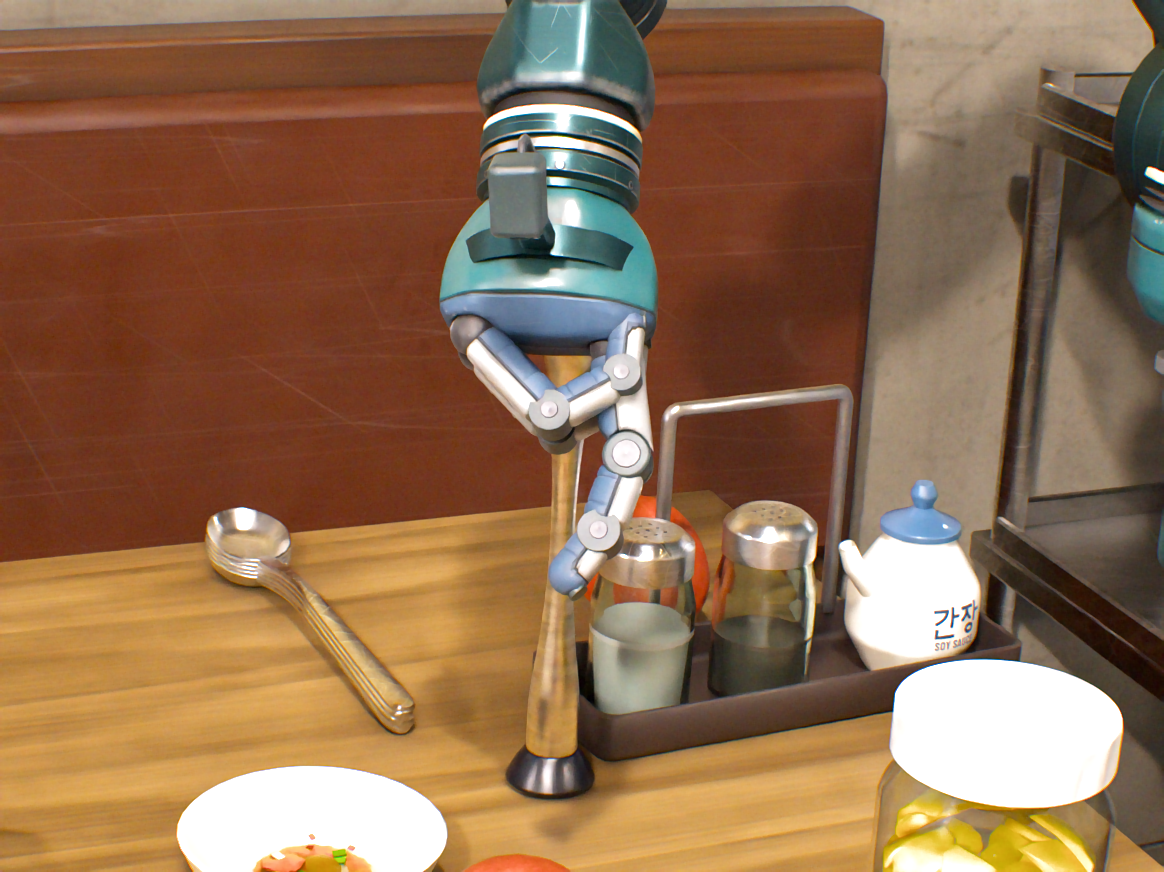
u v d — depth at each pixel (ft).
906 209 6.021
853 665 3.787
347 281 5.220
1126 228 6.282
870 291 5.720
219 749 3.455
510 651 3.806
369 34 5.191
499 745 3.513
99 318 5.043
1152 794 6.956
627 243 2.975
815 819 3.354
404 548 4.160
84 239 4.977
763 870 3.219
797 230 5.580
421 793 3.369
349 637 3.668
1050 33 6.010
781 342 5.660
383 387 5.330
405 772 3.423
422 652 3.787
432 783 3.397
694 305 5.546
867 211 5.632
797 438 5.760
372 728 3.542
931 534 3.676
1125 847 3.313
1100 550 6.065
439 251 5.275
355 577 4.038
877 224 6.004
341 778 3.216
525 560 4.139
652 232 5.448
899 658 3.701
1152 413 6.507
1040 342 5.916
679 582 3.481
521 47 3.003
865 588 3.683
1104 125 5.462
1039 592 5.875
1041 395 6.352
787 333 5.658
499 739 3.531
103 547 5.210
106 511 5.186
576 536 2.924
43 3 5.087
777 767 3.491
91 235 4.980
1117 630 5.580
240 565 3.931
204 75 5.084
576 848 3.250
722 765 3.489
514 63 3.003
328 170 5.124
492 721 3.582
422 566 4.094
